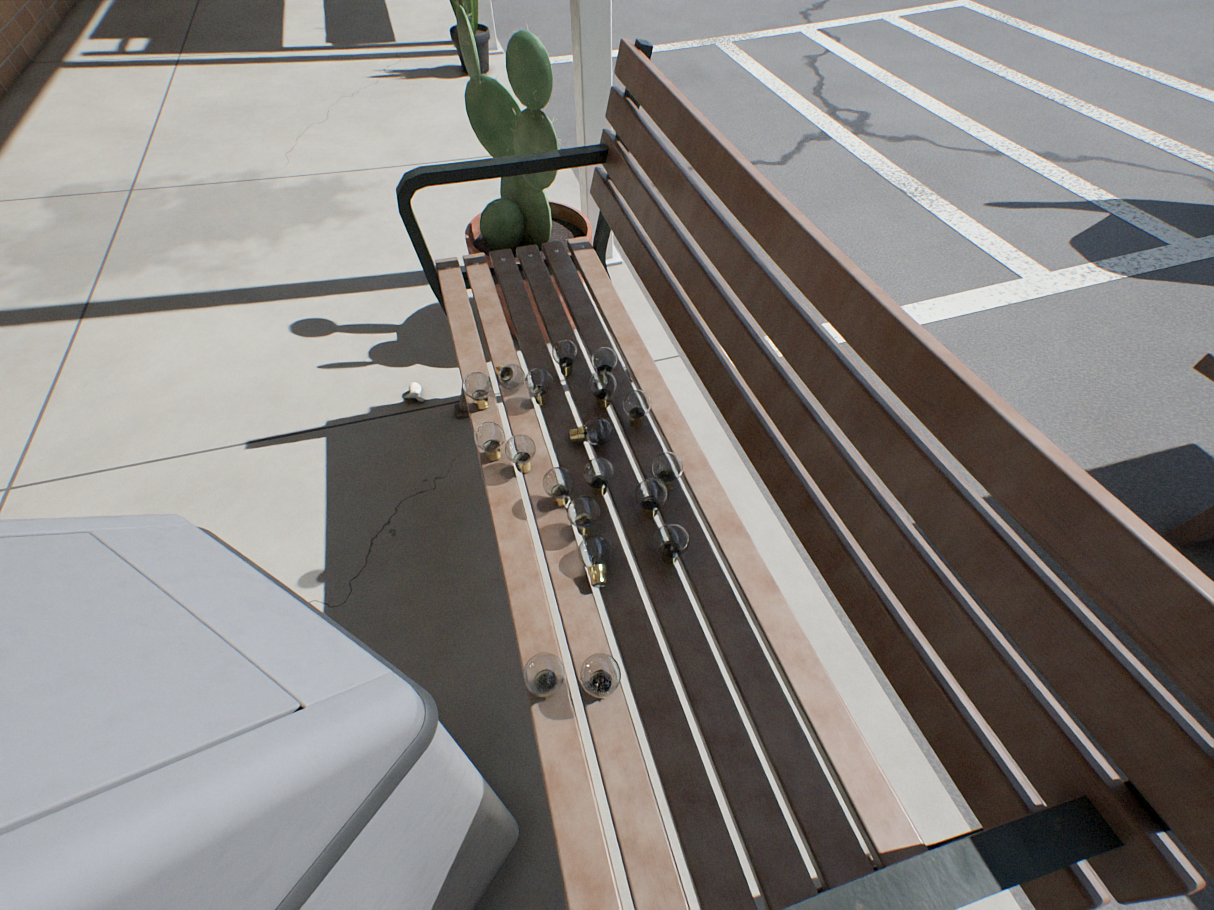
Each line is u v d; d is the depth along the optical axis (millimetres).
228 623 457
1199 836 392
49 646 375
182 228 2167
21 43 3093
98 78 3024
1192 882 405
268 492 1408
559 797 618
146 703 362
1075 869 465
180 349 1742
